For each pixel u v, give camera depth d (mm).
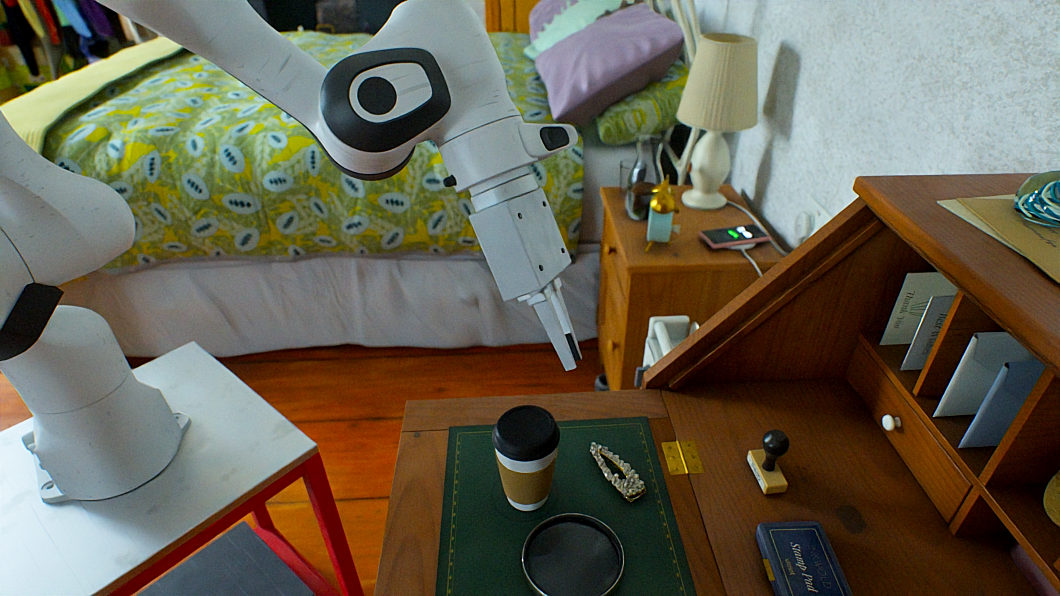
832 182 1220
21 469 820
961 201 622
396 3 3745
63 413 719
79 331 703
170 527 751
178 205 1648
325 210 1698
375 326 1970
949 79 885
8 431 876
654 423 747
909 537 618
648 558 595
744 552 602
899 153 1005
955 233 573
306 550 1424
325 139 590
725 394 791
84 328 710
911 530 625
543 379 1937
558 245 649
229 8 555
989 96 812
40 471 806
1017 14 763
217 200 1649
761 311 738
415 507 641
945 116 896
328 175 1658
